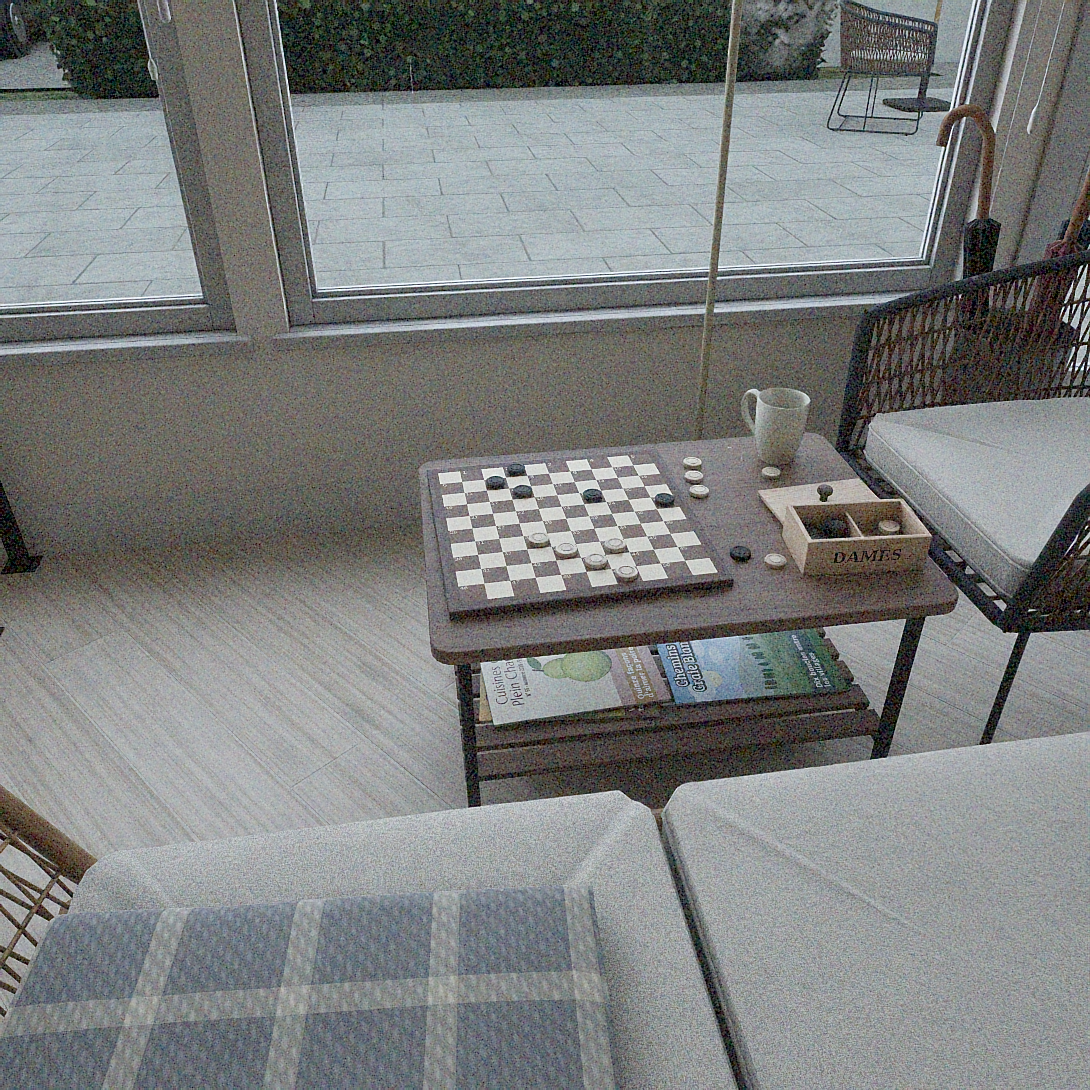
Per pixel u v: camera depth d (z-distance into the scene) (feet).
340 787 4.931
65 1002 2.263
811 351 6.855
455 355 6.454
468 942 2.385
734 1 4.855
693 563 4.151
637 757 4.474
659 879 2.734
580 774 4.998
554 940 2.390
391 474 6.884
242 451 6.604
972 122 6.231
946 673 5.659
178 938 2.407
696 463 4.974
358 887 2.720
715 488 4.799
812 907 2.658
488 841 2.850
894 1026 2.364
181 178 5.741
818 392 7.053
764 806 2.972
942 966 2.523
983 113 5.666
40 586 6.458
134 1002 2.257
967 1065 2.294
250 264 5.915
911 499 4.939
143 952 2.371
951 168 6.417
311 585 6.452
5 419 6.221
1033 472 4.798
